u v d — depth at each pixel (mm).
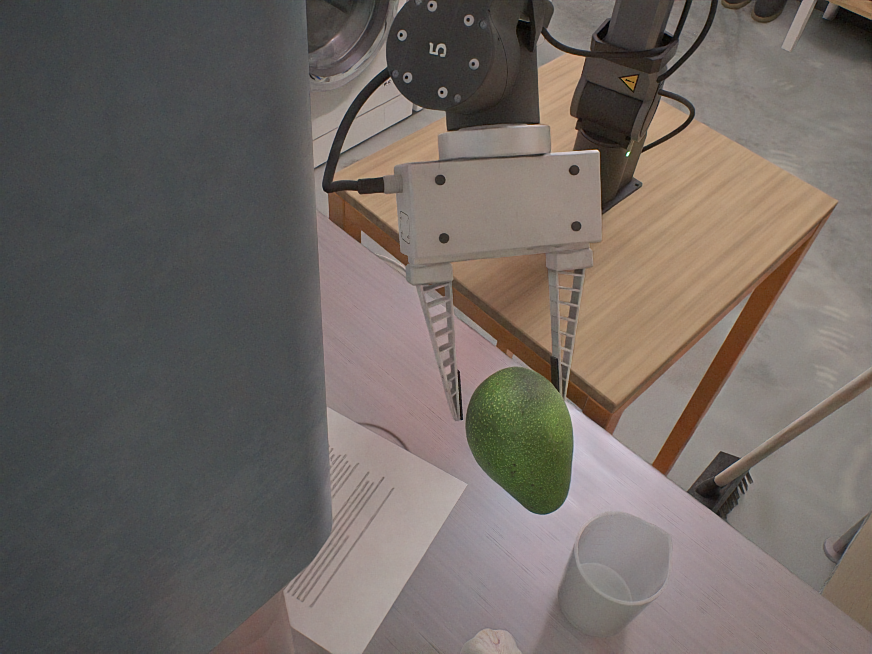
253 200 106
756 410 1880
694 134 1025
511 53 400
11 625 122
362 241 2155
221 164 98
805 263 2231
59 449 106
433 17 381
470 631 604
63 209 84
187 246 102
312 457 170
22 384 94
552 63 1112
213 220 102
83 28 74
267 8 89
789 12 3217
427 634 600
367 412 727
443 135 451
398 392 745
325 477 185
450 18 378
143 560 140
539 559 646
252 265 114
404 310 812
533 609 619
